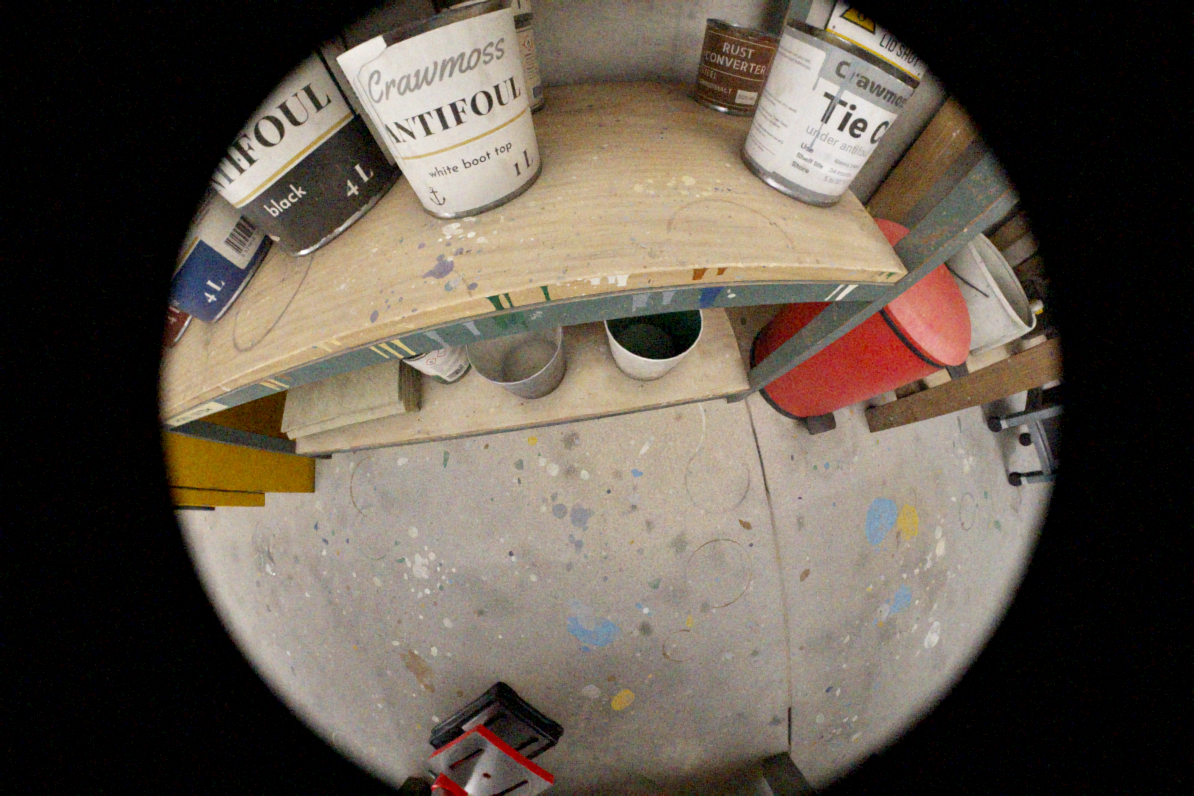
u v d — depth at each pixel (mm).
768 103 144
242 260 159
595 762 376
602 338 557
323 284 165
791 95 123
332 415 424
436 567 531
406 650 456
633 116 231
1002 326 285
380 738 341
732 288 186
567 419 528
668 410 648
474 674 451
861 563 523
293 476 501
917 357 275
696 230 172
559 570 541
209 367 144
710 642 487
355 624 461
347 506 560
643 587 531
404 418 505
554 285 161
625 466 610
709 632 495
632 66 262
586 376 533
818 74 97
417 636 472
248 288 174
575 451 619
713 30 161
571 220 174
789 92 122
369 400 437
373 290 160
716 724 410
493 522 569
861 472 596
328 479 578
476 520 569
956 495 555
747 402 658
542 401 518
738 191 189
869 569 516
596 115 231
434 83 85
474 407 514
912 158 316
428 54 70
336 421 439
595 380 531
